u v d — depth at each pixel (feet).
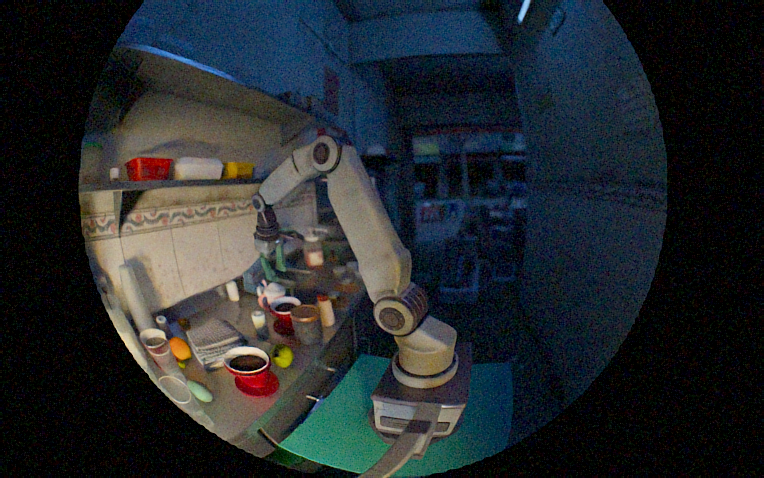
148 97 1.640
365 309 3.221
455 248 7.701
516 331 5.136
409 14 7.327
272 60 3.966
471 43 6.822
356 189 1.293
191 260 2.319
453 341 1.093
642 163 1.398
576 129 3.419
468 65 11.599
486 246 11.171
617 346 0.834
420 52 7.312
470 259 7.063
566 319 3.218
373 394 0.980
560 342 3.104
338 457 0.715
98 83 0.558
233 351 1.333
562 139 4.126
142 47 0.895
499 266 7.078
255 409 0.941
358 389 1.645
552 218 4.848
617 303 1.577
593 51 2.043
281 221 4.362
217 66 2.690
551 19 3.038
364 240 1.280
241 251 3.268
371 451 0.819
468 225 11.374
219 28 2.522
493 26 6.535
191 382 0.809
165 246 1.949
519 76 6.251
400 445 0.412
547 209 5.189
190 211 2.396
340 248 5.237
